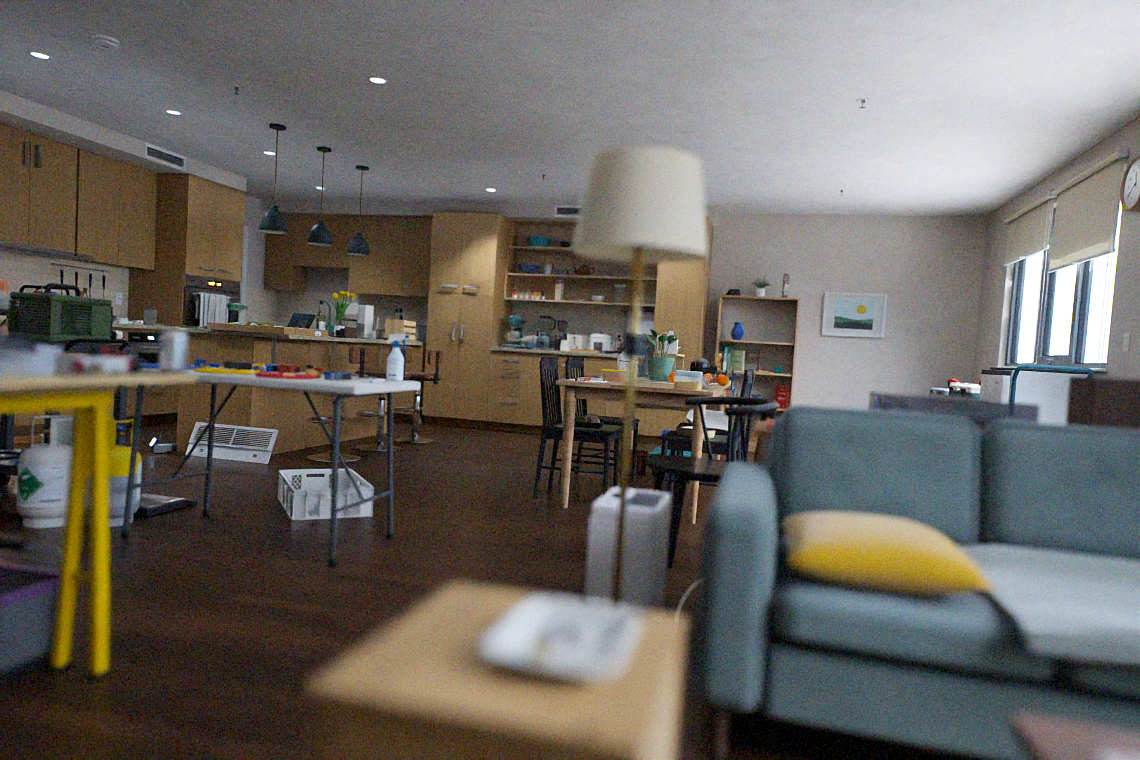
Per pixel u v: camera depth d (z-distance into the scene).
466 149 6.137
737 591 1.686
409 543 3.463
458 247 8.238
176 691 1.945
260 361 5.528
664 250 1.974
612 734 0.757
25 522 3.393
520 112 5.085
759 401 3.615
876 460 2.181
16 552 3.017
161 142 6.614
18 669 1.958
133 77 4.927
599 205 1.786
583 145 5.797
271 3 3.673
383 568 3.065
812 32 3.609
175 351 1.972
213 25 3.990
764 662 1.710
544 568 3.199
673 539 3.316
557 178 6.963
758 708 2.042
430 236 8.686
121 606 2.503
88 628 2.313
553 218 8.287
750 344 8.071
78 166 6.447
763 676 1.712
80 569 2.851
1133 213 4.478
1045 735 1.067
